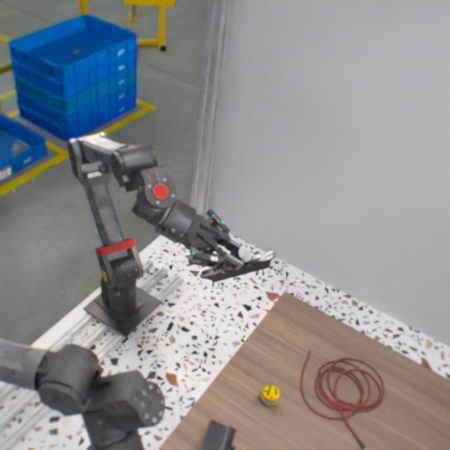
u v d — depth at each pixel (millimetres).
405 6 1047
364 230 1371
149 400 726
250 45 1279
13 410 1147
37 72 2961
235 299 1460
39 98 3070
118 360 1286
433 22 1034
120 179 1009
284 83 1281
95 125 3243
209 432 1147
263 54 1273
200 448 1122
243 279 1517
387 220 1319
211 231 1056
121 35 3245
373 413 1246
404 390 1300
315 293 1505
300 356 1343
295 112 1306
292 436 1186
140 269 1284
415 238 1301
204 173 1521
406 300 1412
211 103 1380
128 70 3252
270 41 1245
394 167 1236
